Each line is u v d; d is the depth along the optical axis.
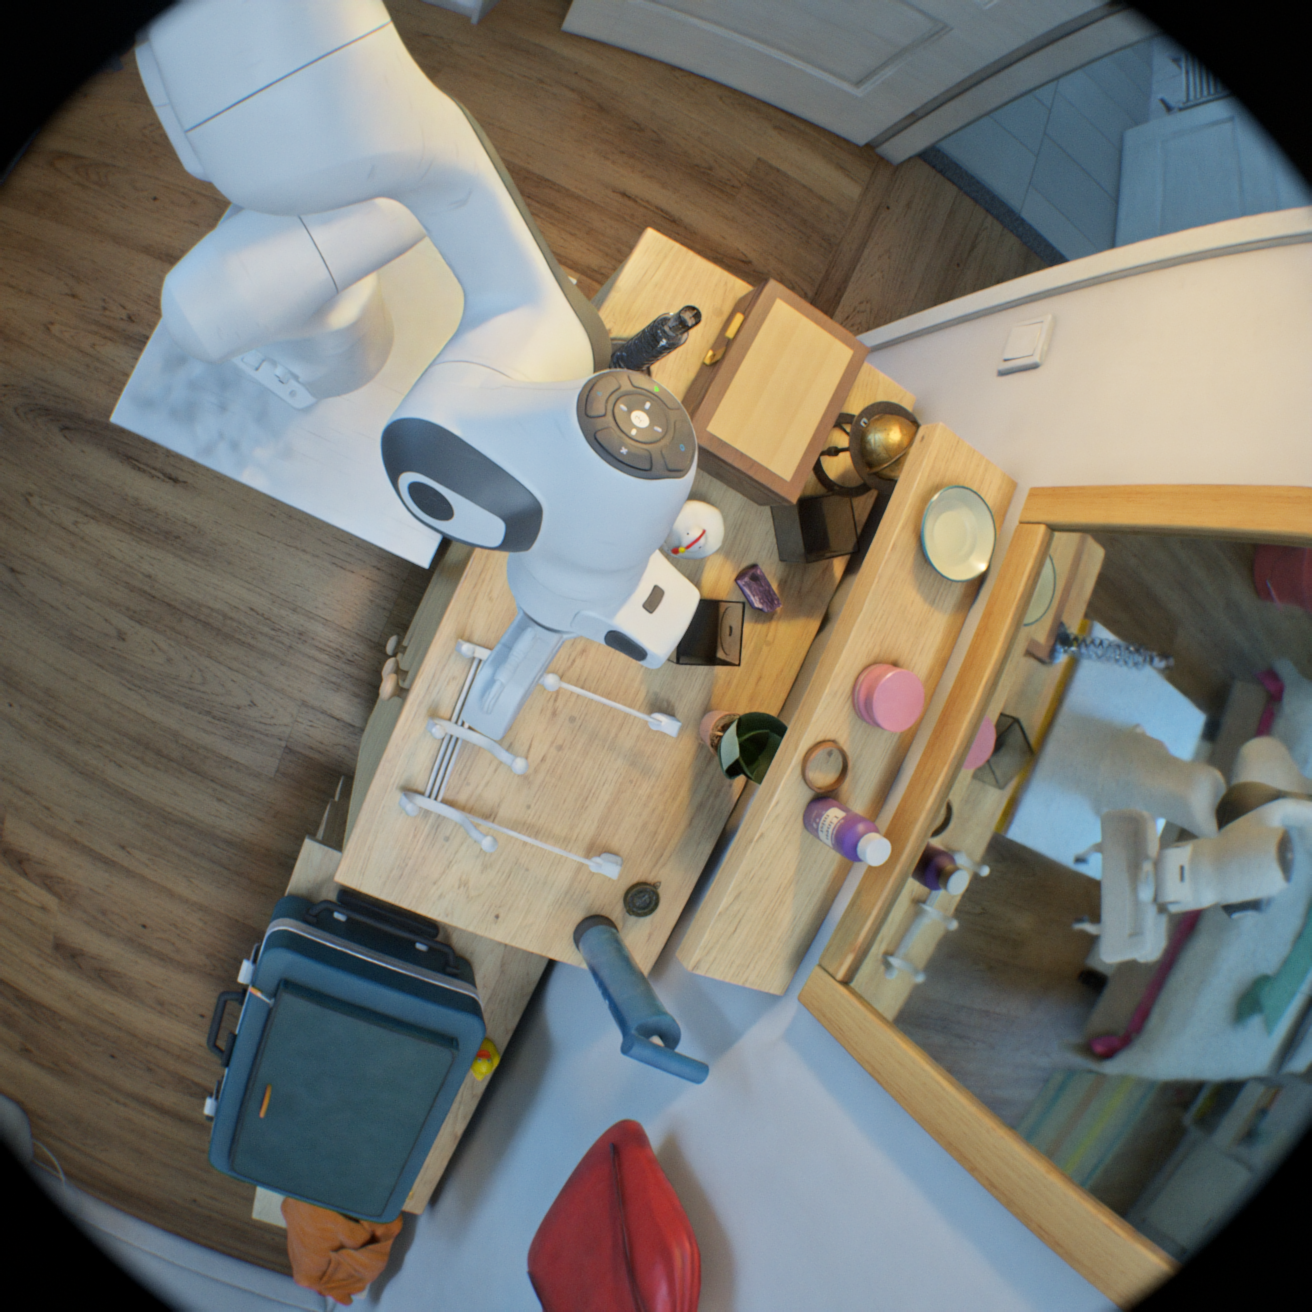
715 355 0.917
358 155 0.285
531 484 0.434
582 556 0.466
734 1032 0.876
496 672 0.542
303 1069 1.053
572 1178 0.834
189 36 0.202
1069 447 0.773
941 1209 0.502
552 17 1.603
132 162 1.352
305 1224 1.383
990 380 0.959
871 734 0.816
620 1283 0.660
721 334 0.960
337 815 1.437
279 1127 1.050
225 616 1.619
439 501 0.447
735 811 1.108
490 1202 1.205
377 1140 1.102
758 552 1.034
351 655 1.716
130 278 1.422
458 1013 1.152
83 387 1.430
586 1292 0.693
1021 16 1.082
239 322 0.503
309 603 1.674
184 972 1.669
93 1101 1.598
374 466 0.888
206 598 1.600
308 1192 1.075
